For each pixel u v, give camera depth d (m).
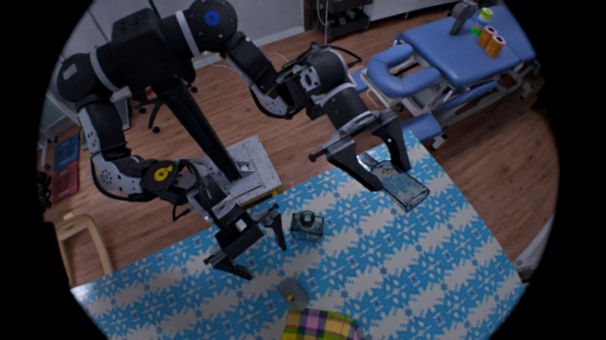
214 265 0.414
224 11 0.435
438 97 1.188
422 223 0.655
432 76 1.027
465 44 1.130
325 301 0.574
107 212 1.491
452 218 0.656
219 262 0.418
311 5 2.082
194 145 1.716
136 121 1.852
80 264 1.319
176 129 1.792
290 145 1.687
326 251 0.631
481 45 1.122
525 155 1.579
